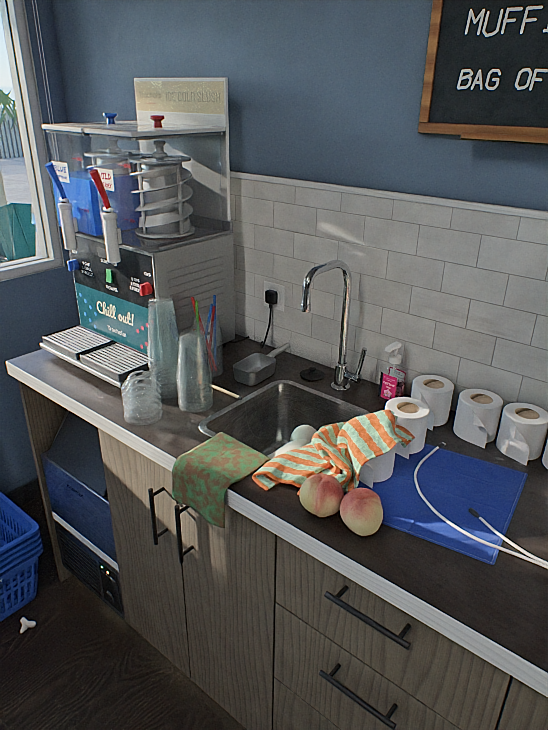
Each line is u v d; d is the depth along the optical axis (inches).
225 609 53.99
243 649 54.28
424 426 49.45
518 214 46.82
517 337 50.42
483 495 45.12
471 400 51.55
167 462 50.15
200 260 62.28
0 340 85.78
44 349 69.42
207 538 51.83
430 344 56.29
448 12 45.26
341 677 45.51
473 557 39.09
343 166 56.66
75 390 60.13
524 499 44.80
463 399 51.65
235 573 50.70
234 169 66.01
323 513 41.51
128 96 73.57
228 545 49.92
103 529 67.20
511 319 50.23
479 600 35.87
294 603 46.34
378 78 51.40
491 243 49.18
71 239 61.95
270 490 45.48
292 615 47.09
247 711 57.95
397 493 45.23
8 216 153.49
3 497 79.74
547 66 42.14
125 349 65.39
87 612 77.29
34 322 89.20
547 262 46.74
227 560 50.85
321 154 57.83
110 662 70.61
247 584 50.01
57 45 79.53
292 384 61.68
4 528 81.16
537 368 50.17
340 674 45.46
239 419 58.29
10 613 76.49
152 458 51.63
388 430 44.59
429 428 53.87
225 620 54.69
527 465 48.87
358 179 56.05
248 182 64.57
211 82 59.26
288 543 44.21
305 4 53.60
